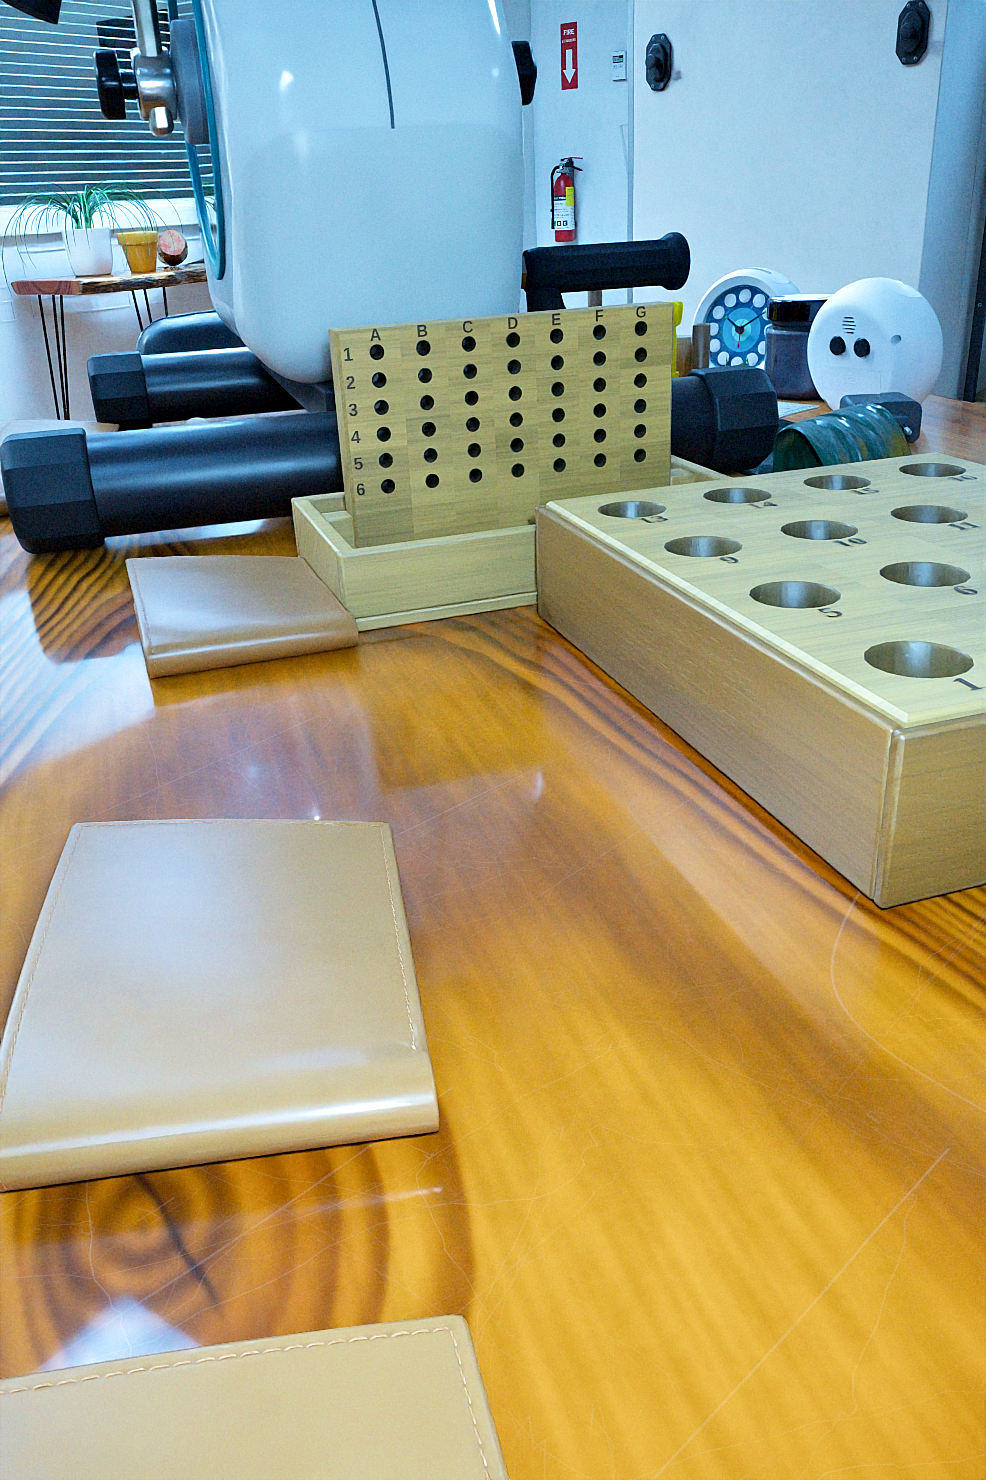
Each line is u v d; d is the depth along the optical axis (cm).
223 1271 20.9
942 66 234.7
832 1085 24.4
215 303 91.2
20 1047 23.6
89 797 38.2
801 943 29.0
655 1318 19.6
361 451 55.6
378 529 57.4
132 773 39.7
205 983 25.5
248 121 61.9
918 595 36.1
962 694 29.1
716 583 38.1
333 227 64.4
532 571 53.2
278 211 63.6
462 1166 22.9
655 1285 20.2
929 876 29.8
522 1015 27.0
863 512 45.3
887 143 245.2
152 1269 21.0
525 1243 21.1
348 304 67.2
